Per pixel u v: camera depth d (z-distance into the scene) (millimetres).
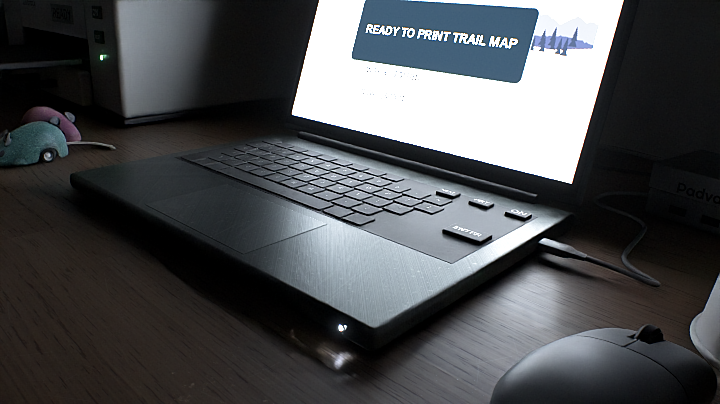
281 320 299
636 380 200
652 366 208
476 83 480
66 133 591
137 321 291
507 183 458
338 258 336
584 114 424
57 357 260
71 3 701
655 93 643
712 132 611
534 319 310
